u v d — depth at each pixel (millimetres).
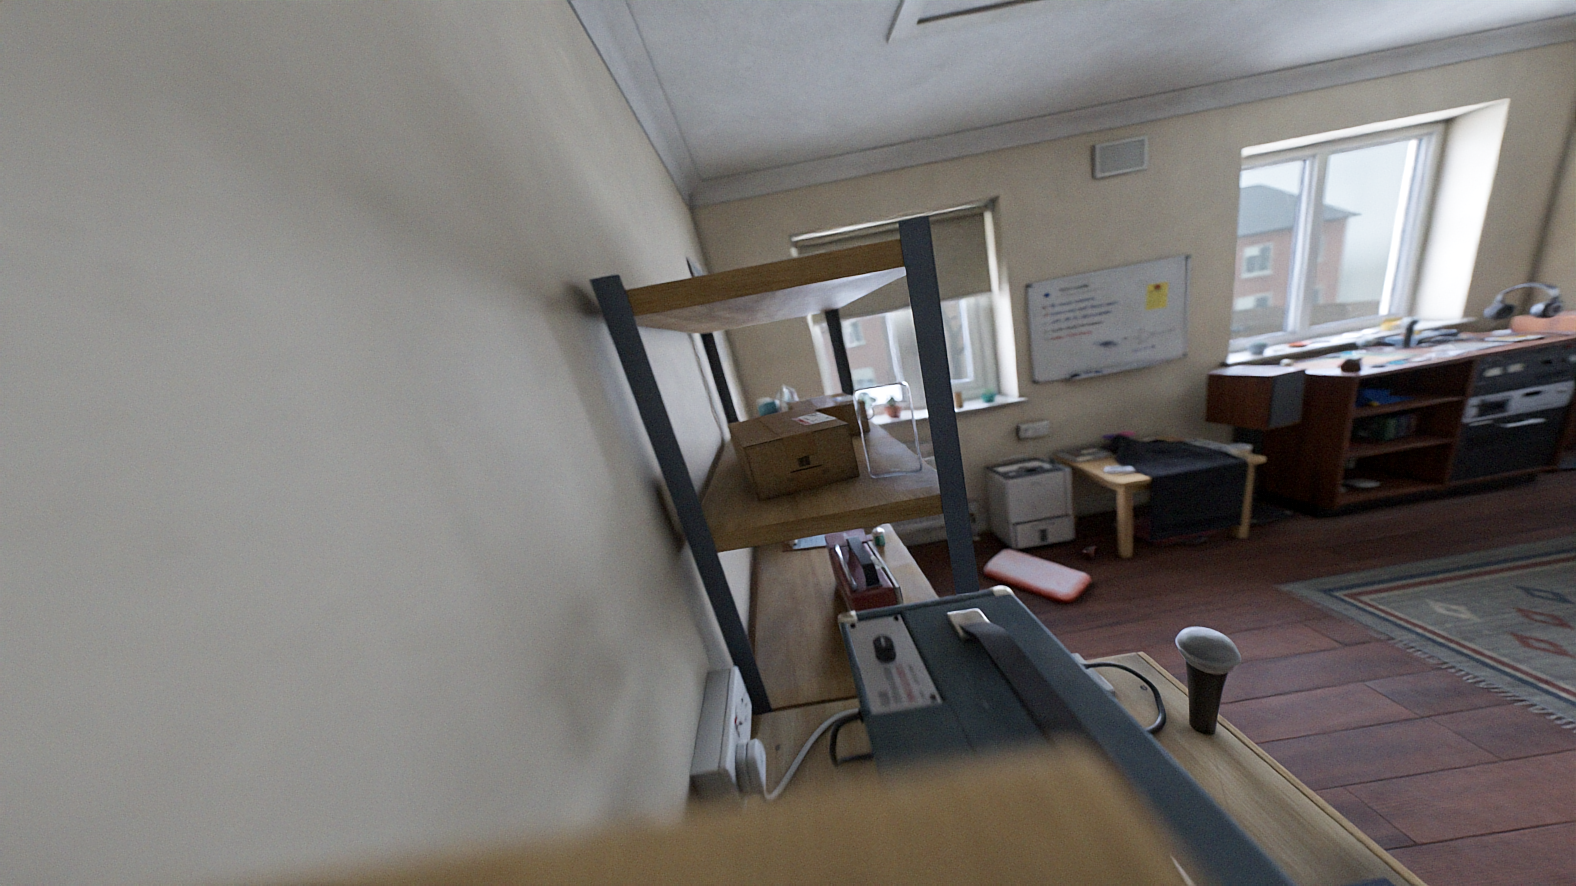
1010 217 2024
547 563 308
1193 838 222
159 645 125
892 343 2388
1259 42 1538
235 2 193
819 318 2236
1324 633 1473
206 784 126
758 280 482
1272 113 1930
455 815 196
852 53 1181
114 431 127
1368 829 969
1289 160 2165
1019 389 2281
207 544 140
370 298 222
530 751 248
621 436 501
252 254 174
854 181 1956
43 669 106
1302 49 1655
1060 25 1227
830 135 1651
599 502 407
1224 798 445
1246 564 1870
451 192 309
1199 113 1920
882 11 1043
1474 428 1933
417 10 326
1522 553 1652
